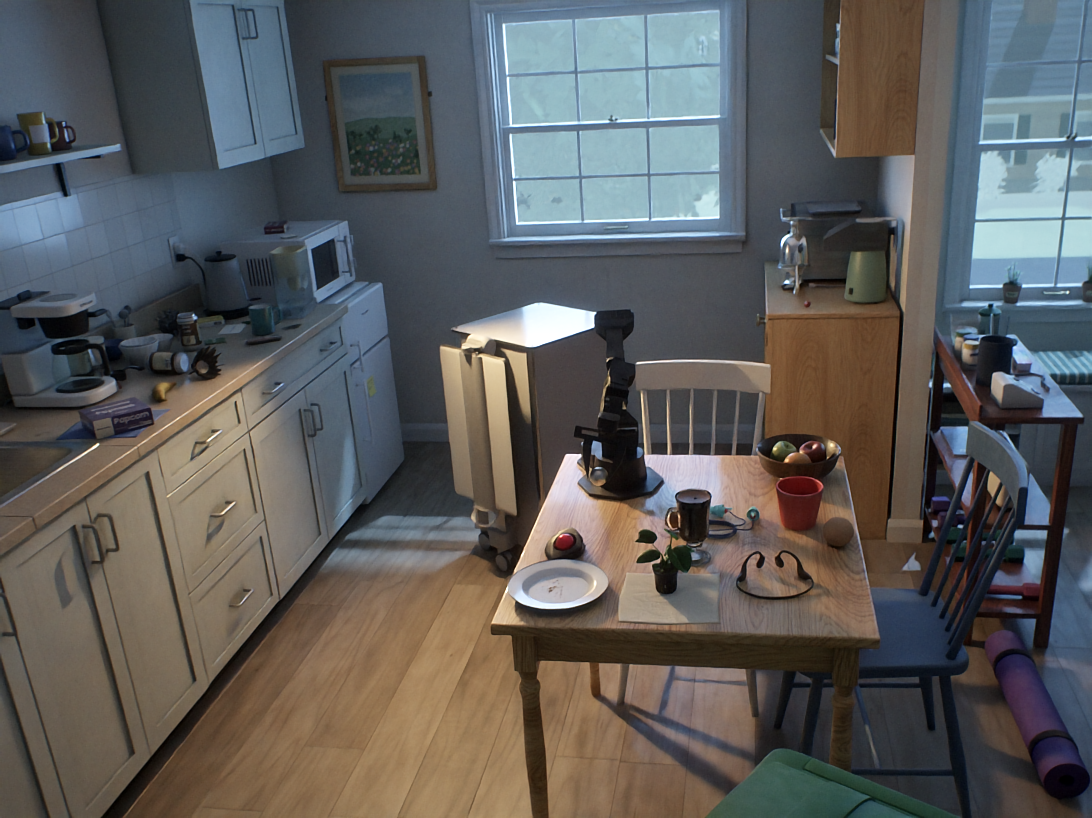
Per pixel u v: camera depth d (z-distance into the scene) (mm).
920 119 3331
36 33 3192
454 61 4451
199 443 2982
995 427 3750
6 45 3065
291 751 2917
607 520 2461
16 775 2266
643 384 3133
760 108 4331
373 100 4552
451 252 4773
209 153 3616
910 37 3251
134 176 3696
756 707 2938
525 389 3538
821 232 3944
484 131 4527
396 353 5005
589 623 2034
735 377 3082
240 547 3242
